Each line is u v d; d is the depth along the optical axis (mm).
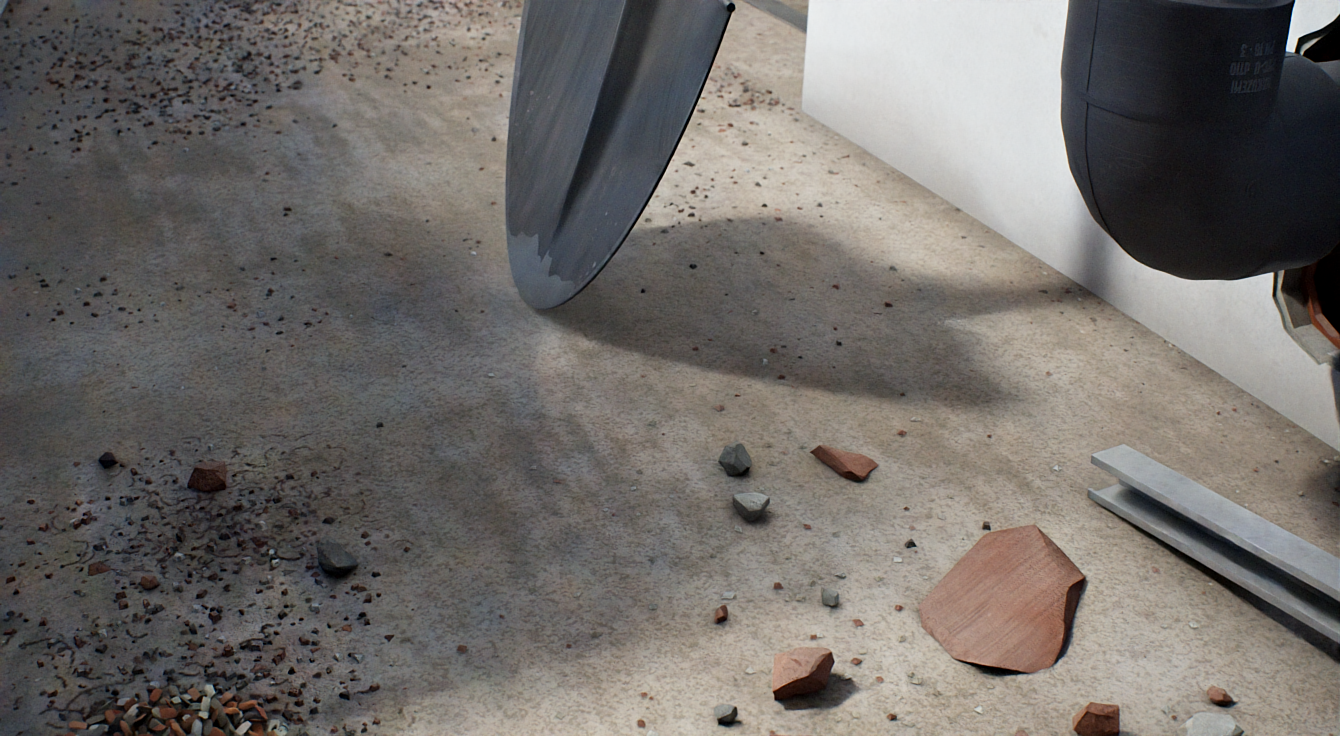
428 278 1231
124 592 842
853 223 1374
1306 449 1048
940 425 1059
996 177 1363
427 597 859
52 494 926
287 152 1468
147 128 1513
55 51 1732
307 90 1635
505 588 870
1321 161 883
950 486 989
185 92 1615
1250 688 812
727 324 1183
